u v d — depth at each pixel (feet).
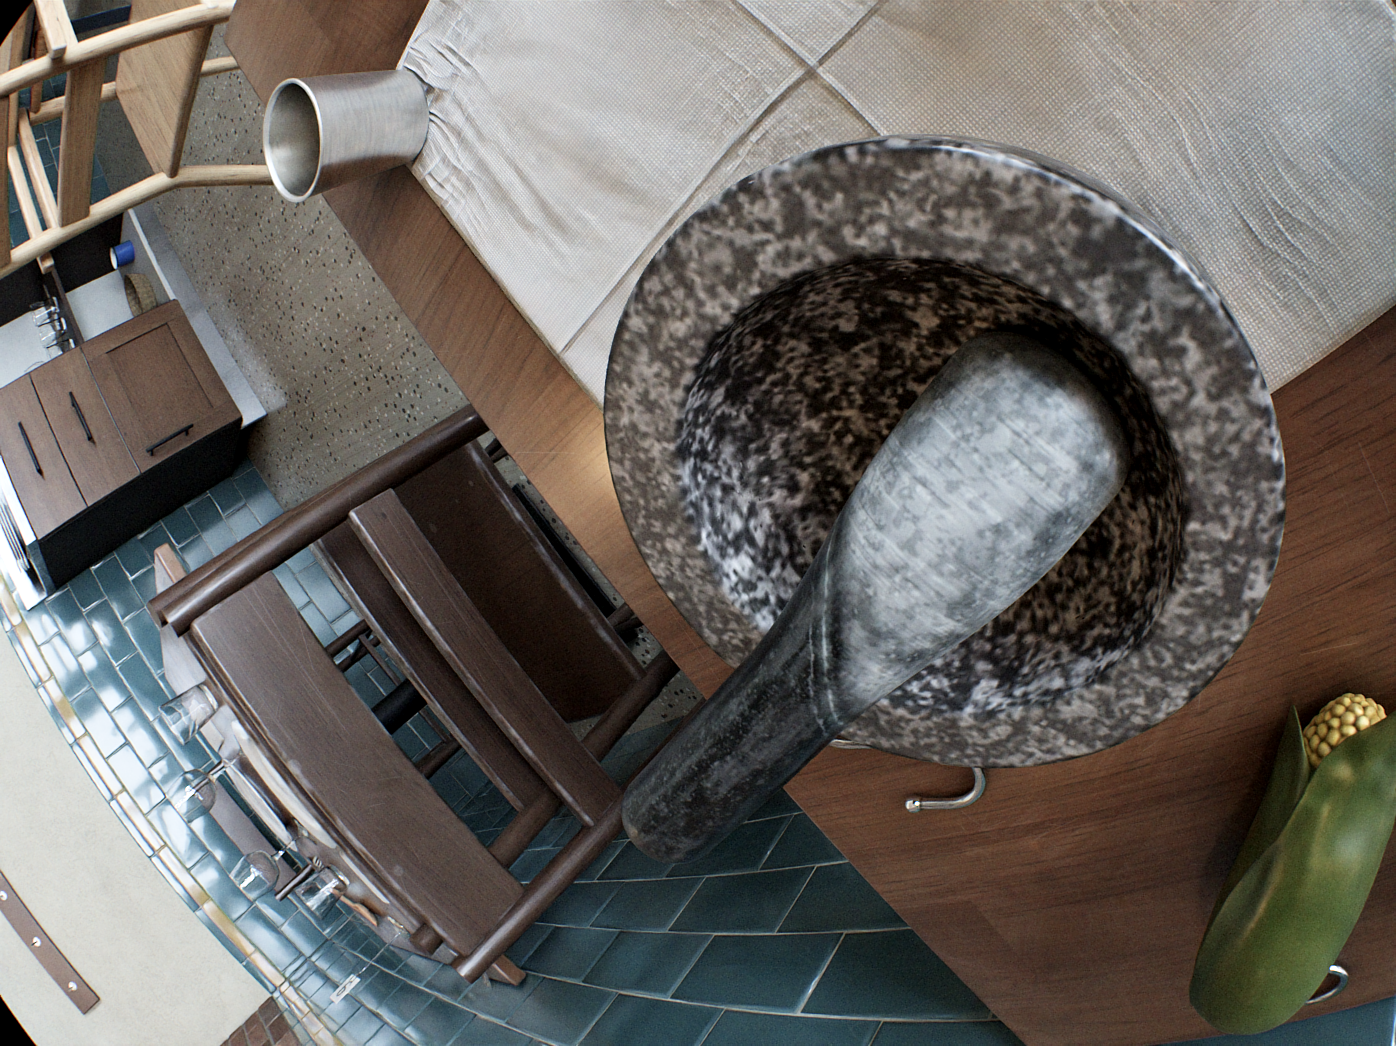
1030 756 0.561
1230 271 0.508
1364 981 0.715
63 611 5.376
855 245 0.413
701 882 3.028
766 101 0.643
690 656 1.085
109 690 5.471
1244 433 0.356
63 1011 3.657
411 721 7.571
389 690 7.555
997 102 0.543
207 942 5.094
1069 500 0.429
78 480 4.931
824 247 0.422
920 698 0.601
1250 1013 0.557
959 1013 1.516
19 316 5.675
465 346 1.011
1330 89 0.377
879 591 0.478
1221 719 0.701
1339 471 0.524
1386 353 0.453
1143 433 0.466
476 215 0.882
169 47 2.053
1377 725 0.483
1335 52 0.357
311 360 5.783
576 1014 2.551
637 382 0.540
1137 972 0.958
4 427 4.475
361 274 4.908
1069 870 0.923
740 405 0.595
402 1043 3.061
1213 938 0.624
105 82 5.997
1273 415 0.344
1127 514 0.514
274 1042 4.018
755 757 0.547
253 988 5.167
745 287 0.460
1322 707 0.623
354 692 1.808
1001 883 1.004
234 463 7.284
